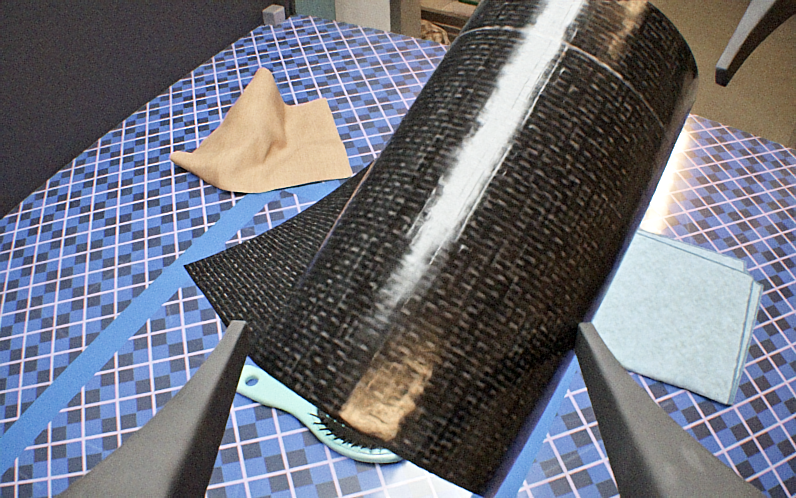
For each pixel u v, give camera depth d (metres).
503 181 0.149
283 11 1.095
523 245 0.147
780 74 2.816
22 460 0.503
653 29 0.163
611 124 0.156
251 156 0.776
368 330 0.143
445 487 0.501
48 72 0.735
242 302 0.188
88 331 0.613
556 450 0.522
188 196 0.762
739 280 0.644
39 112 0.745
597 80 0.156
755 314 0.616
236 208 0.745
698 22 3.192
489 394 0.143
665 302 0.625
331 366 0.142
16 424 0.529
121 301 0.643
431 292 0.143
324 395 0.140
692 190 0.763
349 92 0.923
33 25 0.686
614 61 0.158
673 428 0.115
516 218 0.148
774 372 0.565
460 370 0.141
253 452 0.523
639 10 0.162
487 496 0.151
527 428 0.155
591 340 0.149
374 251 0.151
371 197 0.162
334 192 0.222
